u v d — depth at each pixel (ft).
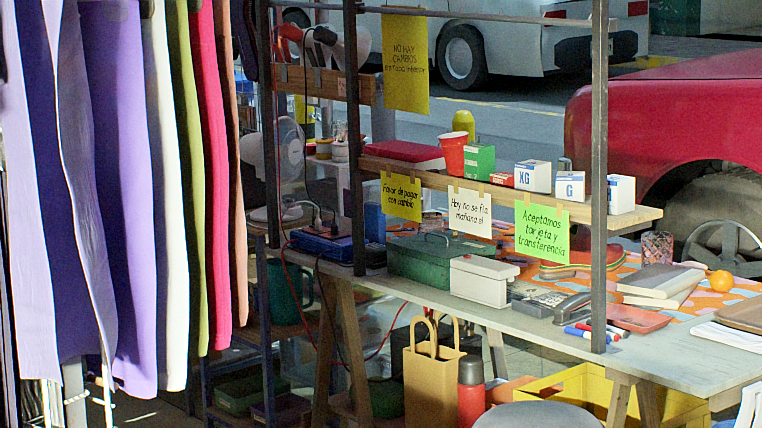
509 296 10.746
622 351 9.463
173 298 4.440
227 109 4.584
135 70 4.162
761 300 10.394
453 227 10.467
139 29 4.124
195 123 4.397
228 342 4.677
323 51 12.070
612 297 10.713
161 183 4.374
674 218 16.206
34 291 3.906
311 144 14.422
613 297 10.712
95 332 4.327
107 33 4.225
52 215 4.162
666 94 15.951
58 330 4.199
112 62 4.236
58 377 3.906
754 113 14.970
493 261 10.729
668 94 15.927
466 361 11.510
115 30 4.196
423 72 10.685
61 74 3.807
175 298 4.434
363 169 11.276
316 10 14.857
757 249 15.397
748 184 15.352
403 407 12.555
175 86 4.400
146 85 4.313
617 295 10.762
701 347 9.493
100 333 4.323
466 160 10.543
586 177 17.272
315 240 12.249
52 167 4.129
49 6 3.659
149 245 4.273
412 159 10.955
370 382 12.856
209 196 4.572
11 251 3.939
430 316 13.464
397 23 10.836
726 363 9.158
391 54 10.968
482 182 10.494
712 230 16.125
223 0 4.495
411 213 10.857
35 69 4.013
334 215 12.255
